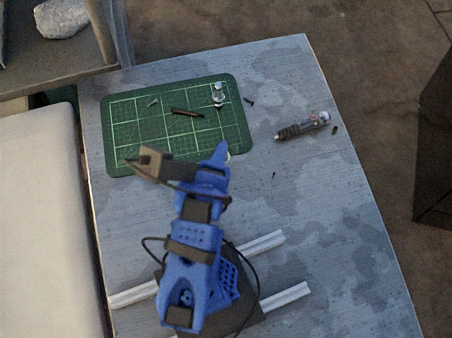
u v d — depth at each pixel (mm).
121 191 784
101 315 728
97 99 865
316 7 2106
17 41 985
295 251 739
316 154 813
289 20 2067
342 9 2104
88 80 884
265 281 718
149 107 852
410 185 1714
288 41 924
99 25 834
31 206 808
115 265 729
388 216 1661
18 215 800
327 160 808
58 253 771
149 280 719
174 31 2038
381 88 1907
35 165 844
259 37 2021
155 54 1981
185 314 527
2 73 946
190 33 2032
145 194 782
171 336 681
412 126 1827
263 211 768
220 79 879
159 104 855
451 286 1541
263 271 725
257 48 915
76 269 756
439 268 1572
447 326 1479
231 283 674
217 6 2104
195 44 2004
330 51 1990
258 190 784
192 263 532
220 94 804
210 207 537
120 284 715
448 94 1495
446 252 1597
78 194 814
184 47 1997
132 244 744
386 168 1745
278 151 816
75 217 796
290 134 814
